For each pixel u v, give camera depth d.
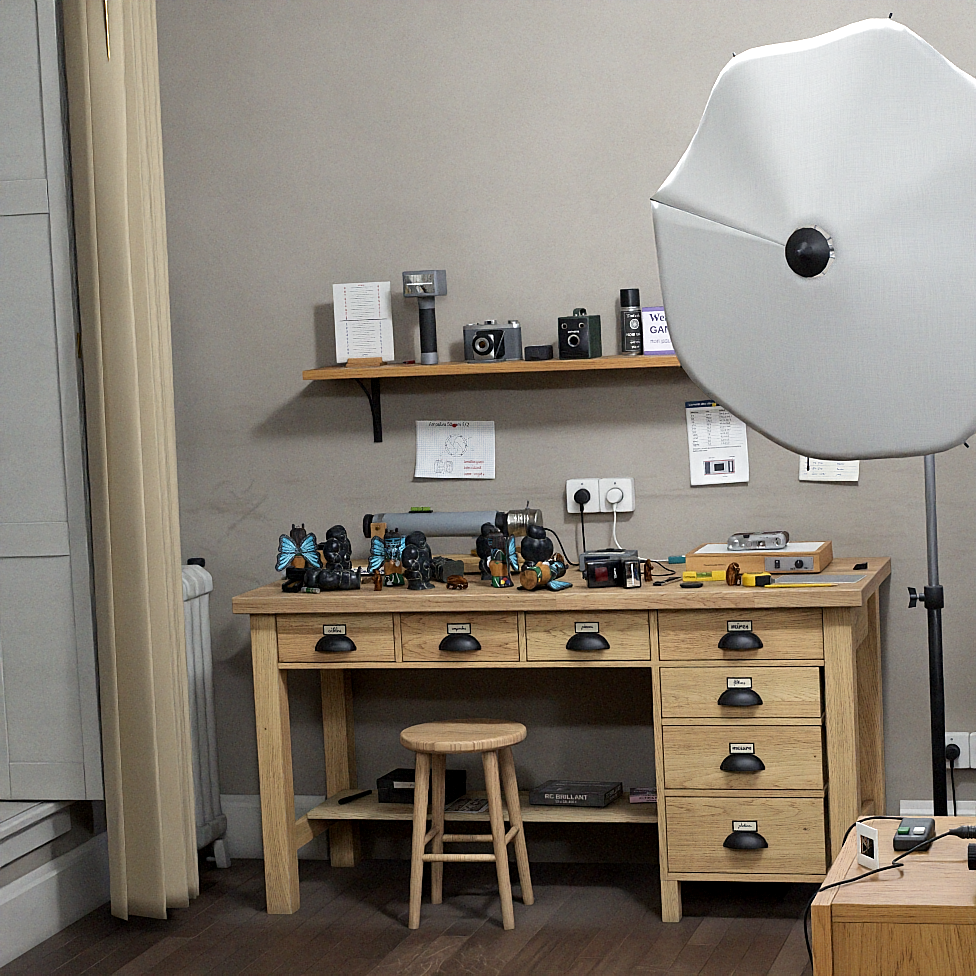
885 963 2.775
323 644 5.921
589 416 6.290
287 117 6.427
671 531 6.263
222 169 6.488
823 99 4.095
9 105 5.768
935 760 4.474
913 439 4.116
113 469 5.730
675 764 5.742
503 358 6.230
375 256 6.400
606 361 6.038
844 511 6.142
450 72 6.301
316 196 6.426
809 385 4.164
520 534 6.191
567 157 6.242
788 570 5.863
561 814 6.042
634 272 6.224
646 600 5.680
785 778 5.676
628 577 5.746
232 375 6.535
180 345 6.566
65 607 5.854
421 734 5.863
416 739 5.799
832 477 6.131
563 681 6.375
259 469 6.540
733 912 5.841
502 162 6.287
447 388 6.382
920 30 5.981
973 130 3.973
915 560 6.107
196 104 6.490
